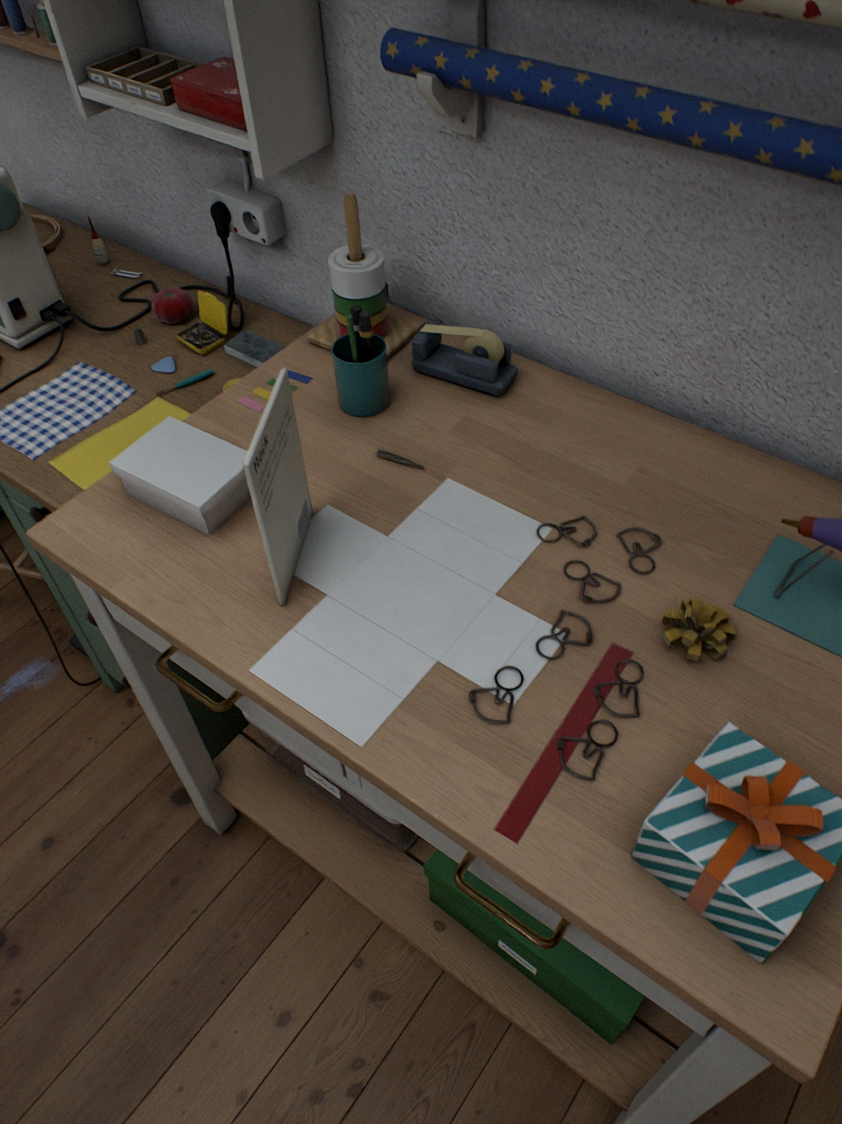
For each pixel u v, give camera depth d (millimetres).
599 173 1008
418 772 808
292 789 1557
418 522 1025
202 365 1434
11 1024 1456
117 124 1506
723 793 678
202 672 1031
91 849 1658
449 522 1023
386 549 997
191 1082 1392
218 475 1010
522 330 1235
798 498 1035
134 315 1541
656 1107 1010
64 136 1628
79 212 1768
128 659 1205
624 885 733
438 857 1313
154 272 1638
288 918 1561
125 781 1752
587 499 1044
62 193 1761
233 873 1619
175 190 1524
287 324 1509
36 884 1615
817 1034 654
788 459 1099
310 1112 1360
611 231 1047
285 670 888
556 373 1213
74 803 1722
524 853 753
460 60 940
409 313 1325
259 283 1547
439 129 1105
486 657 892
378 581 965
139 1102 1375
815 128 780
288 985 1485
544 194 1071
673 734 827
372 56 1097
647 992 805
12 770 1775
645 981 784
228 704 964
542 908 829
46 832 1683
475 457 1100
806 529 874
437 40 959
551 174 1047
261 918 1562
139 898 1592
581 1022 1291
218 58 1213
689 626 887
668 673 874
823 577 950
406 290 1328
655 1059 1256
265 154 1131
